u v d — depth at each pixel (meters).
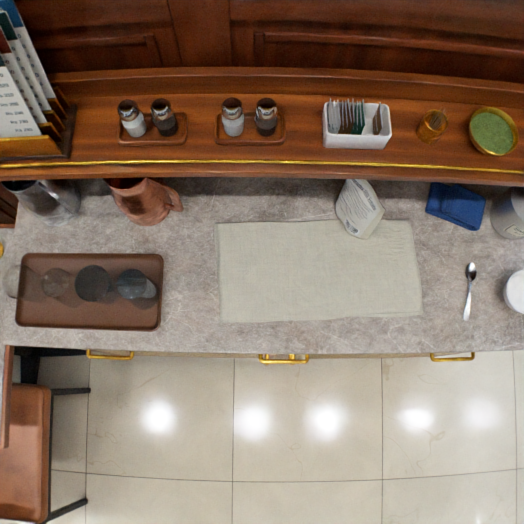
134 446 1.785
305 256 1.033
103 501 1.731
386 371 1.854
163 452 1.780
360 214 0.941
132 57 0.736
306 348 0.989
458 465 1.761
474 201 1.031
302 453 1.780
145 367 1.858
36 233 1.048
